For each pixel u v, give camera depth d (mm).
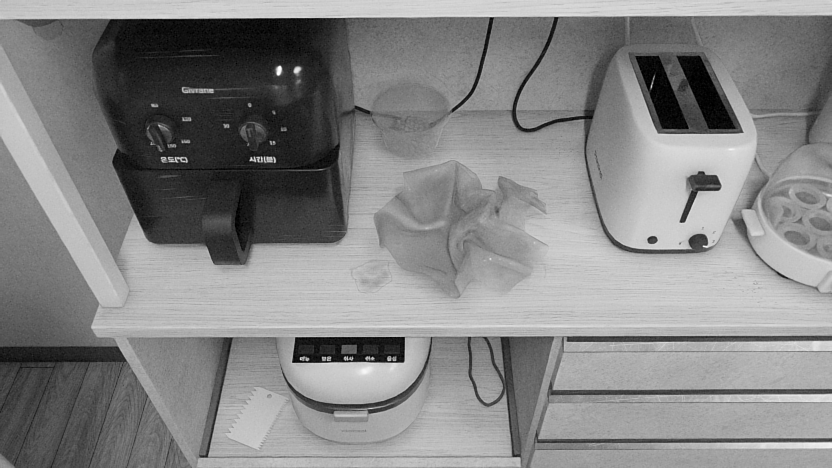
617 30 1035
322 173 820
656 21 1024
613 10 557
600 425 1065
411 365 1082
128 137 782
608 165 927
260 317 869
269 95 739
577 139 1097
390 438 1210
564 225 972
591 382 966
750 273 912
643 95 871
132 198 853
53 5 553
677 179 828
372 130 1114
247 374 1329
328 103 785
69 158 1277
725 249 940
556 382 966
